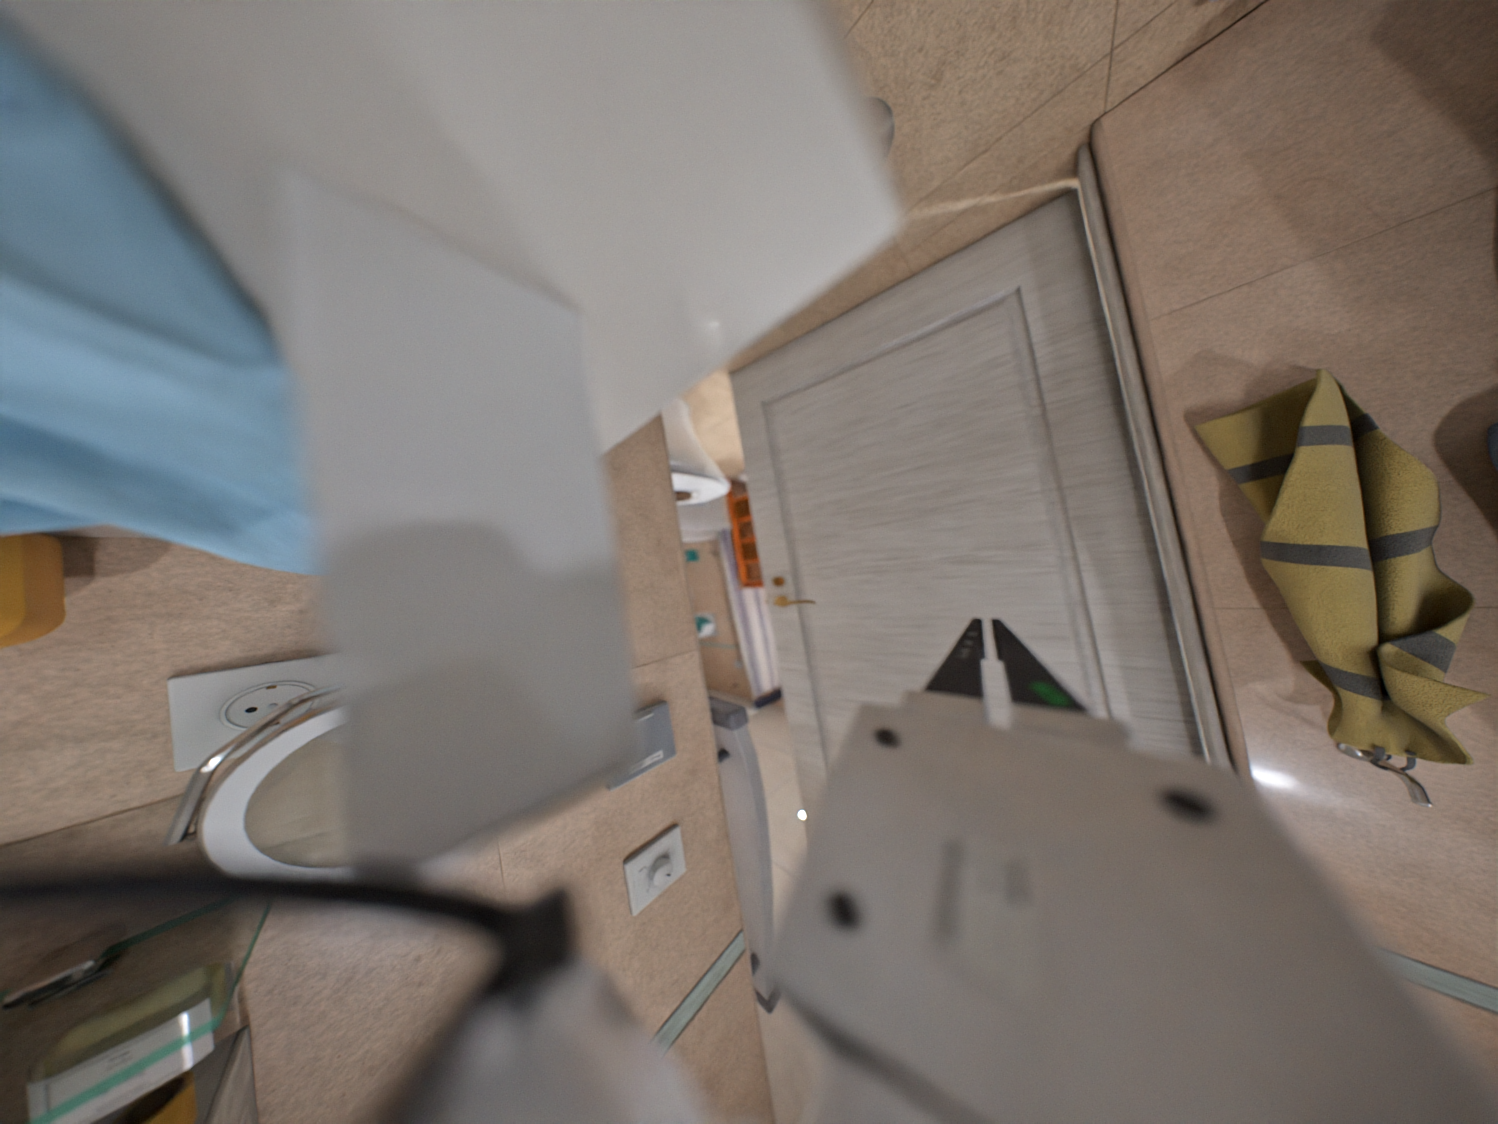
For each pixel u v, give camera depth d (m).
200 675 0.231
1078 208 0.626
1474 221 0.361
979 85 0.483
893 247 0.719
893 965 0.054
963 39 0.439
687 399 1.238
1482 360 0.364
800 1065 0.674
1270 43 0.431
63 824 0.198
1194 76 0.471
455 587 0.053
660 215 0.059
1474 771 0.384
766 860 0.617
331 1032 0.251
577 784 0.061
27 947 0.187
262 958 0.236
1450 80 0.363
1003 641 0.143
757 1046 0.514
